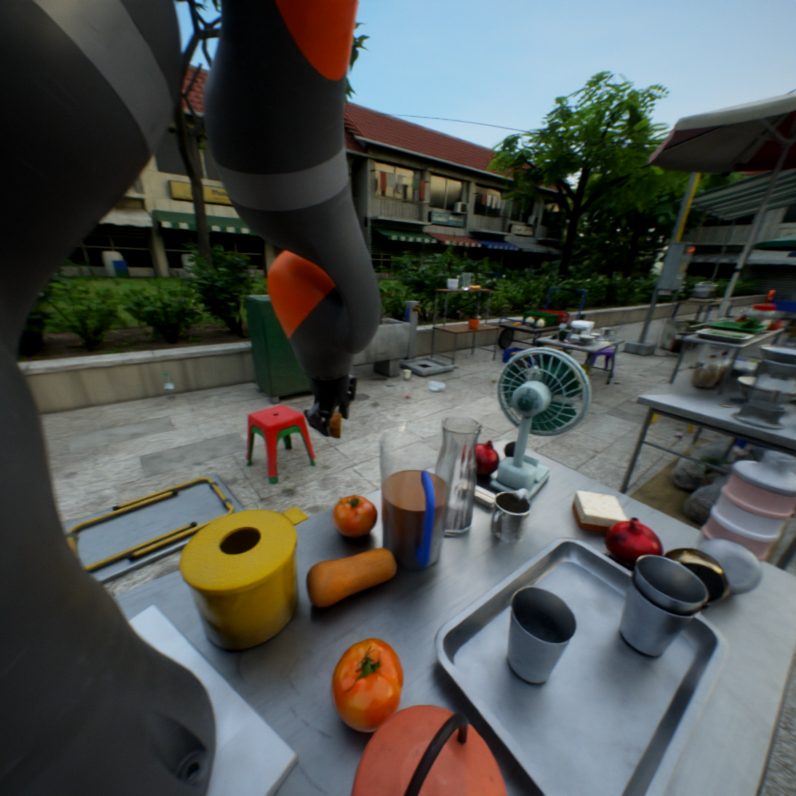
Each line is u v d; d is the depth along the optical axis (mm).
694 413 1230
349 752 341
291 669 407
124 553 1446
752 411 1139
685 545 618
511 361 702
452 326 4549
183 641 419
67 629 193
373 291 473
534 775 308
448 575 539
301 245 385
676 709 377
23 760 187
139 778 250
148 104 189
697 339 1414
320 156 330
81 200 190
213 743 327
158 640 419
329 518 648
